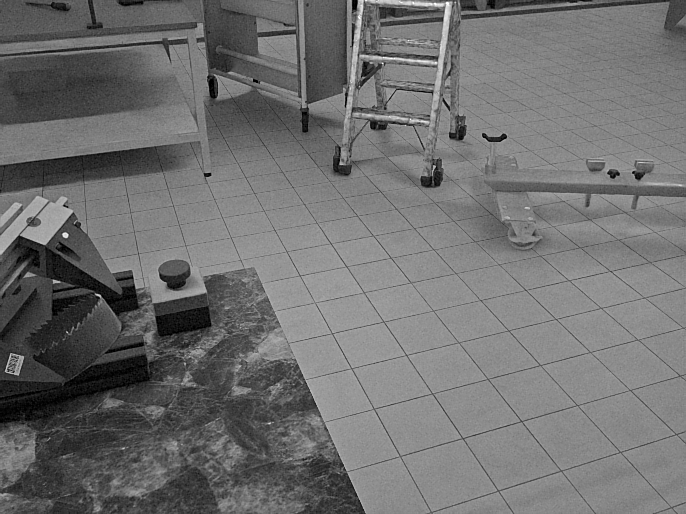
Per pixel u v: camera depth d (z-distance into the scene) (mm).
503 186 2669
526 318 2214
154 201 2947
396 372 1990
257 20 5968
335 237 2674
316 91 3582
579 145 3481
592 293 2336
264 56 4125
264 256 2552
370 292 2345
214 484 663
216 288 956
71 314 532
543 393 1912
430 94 4195
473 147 3461
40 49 5142
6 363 444
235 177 3158
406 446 1746
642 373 1983
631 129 3673
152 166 3268
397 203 2925
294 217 2818
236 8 3766
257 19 6002
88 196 2991
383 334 2144
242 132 3650
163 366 814
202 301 857
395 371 1994
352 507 640
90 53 4173
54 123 3126
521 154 3382
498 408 1862
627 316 2222
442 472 1673
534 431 1789
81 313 533
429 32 5572
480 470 1678
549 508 1582
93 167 3260
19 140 2947
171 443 709
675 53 4996
